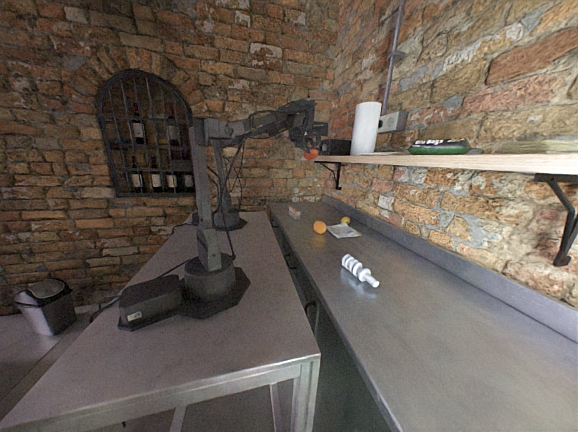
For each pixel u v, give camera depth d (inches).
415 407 11.55
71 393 11.37
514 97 20.97
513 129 21.16
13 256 53.57
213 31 50.77
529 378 13.42
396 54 34.06
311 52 57.97
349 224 44.18
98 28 45.08
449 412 11.39
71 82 46.65
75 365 12.84
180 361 13.33
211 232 18.05
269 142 62.14
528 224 20.39
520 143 13.92
